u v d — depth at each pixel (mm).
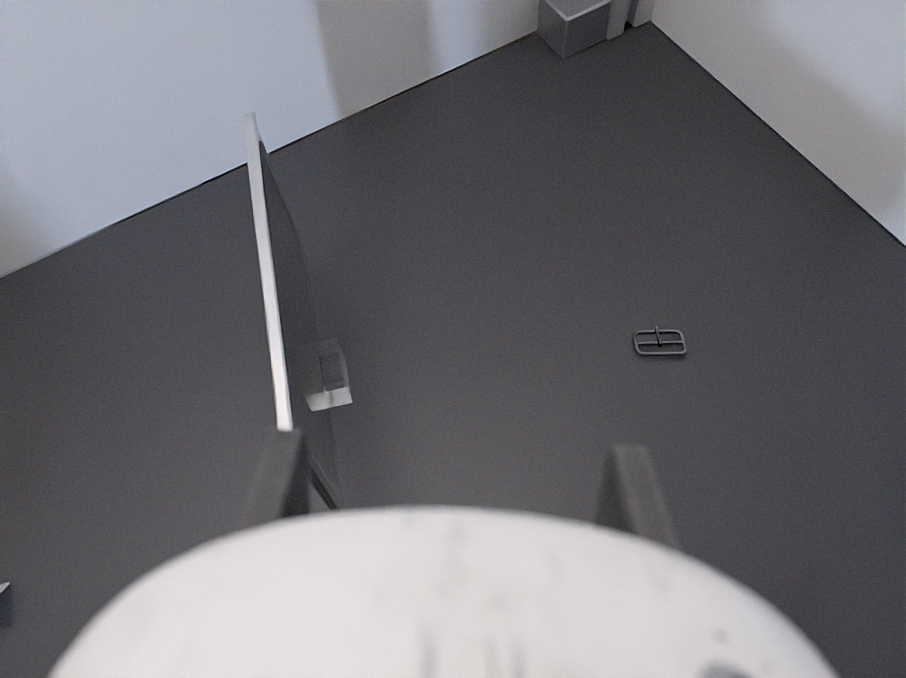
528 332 442
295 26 457
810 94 465
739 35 494
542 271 463
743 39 493
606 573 57
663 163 499
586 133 516
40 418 433
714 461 397
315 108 515
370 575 54
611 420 412
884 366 418
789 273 451
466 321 448
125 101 437
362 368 437
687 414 411
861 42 416
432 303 456
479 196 495
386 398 426
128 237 495
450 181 503
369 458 409
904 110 412
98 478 413
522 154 510
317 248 482
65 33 389
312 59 483
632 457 90
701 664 51
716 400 414
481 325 446
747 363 424
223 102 473
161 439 422
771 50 476
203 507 401
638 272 458
